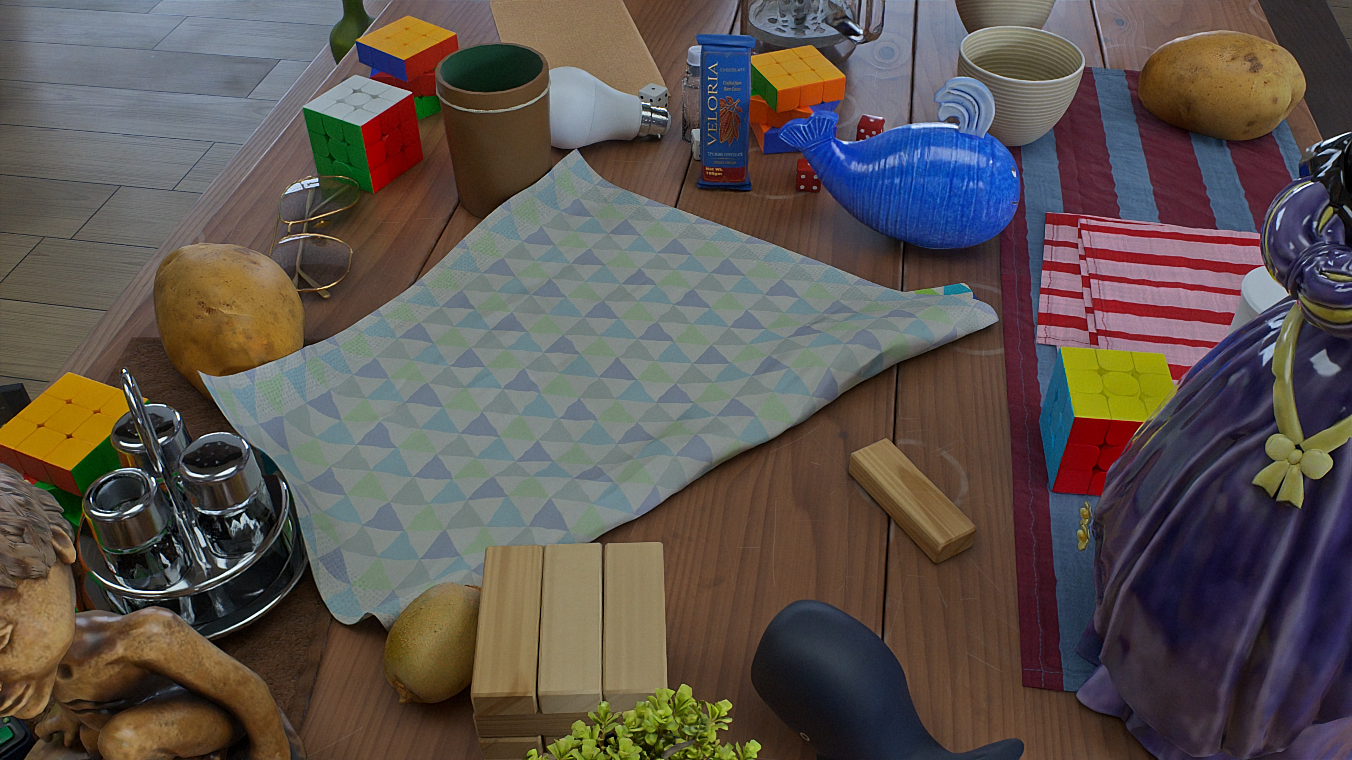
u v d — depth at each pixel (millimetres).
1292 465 397
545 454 643
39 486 574
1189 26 1044
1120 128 907
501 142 770
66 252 2075
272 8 2819
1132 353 622
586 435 655
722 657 549
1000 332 725
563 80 846
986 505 619
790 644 475
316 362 675
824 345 681
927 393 684
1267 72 848
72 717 463
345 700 532
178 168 2280
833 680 467
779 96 842
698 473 627
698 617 566
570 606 478
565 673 455
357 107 825
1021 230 804
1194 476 438
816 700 470
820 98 857
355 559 588
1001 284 761
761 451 649
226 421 662
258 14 2795
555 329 726
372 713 527
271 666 541
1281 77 850
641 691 449
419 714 527
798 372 667
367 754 512
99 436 573
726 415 650
